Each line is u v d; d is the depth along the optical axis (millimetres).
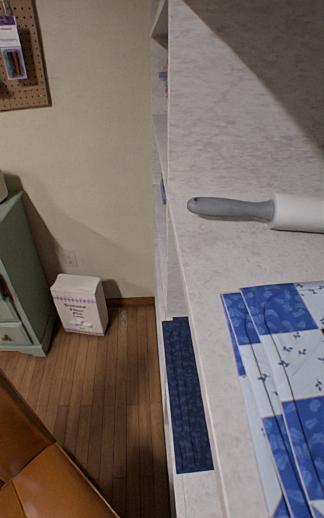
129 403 1277
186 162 445
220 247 354
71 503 604
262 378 204
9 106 1017
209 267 322
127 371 1420
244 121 410
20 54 864
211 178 465
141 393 1322
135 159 1241
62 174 1248
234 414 188
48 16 865
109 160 1232
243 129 418
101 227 1440
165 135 803
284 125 416
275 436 168
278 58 354
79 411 1231
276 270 319
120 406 1263
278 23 326
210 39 336
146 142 1198
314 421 172
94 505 611
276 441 165
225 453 166
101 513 600
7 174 1214
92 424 1184
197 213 383
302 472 147
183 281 313
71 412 1224
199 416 466
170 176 457
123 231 1467
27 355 1465
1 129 1088
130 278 1668
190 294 288
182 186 470
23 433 638
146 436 1149
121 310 1763
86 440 1123
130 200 1363
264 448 164
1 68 928
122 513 908
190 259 334
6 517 585
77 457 1061
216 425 181
